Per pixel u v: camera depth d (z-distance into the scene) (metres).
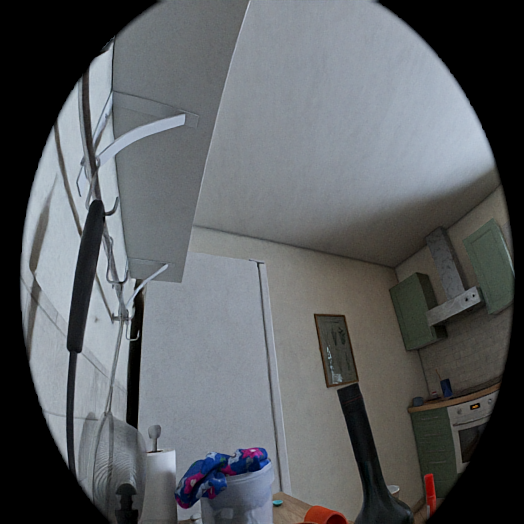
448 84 1.171
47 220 0.189
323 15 0.915
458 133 1.489
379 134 1.488
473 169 1.805
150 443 0.768
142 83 0.339
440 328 2.509
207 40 0.310
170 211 0.589
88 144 0.195
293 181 1.748
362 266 2.941
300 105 1.279
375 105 1.314
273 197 1.854
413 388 2.560
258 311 1.187
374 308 2.739
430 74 1.137
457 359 2.397
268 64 1.080
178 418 0.844
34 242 0.165
